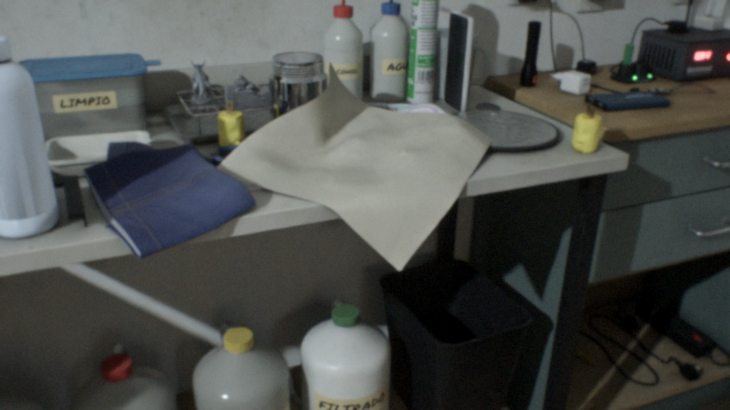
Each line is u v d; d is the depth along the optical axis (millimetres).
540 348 1400
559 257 1294
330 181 879
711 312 1706
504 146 1002
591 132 996
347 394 1195
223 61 1212
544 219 1320
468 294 1423
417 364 1287
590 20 1499
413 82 1219
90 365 1347
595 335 1737
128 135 976
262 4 1200
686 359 1651
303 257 1446
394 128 1026
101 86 1122
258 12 1202
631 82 1392
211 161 941
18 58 1080
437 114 1042
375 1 1281
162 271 1328
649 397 1523
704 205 1309
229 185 804
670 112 1214
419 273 1409
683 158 1232
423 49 1190
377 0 1282
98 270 1275
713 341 1714
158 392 1435
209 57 1200
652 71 1464
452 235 1516
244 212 806
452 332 1483
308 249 1443
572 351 1172
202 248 1342
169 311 1369
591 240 1080
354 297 1544
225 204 790
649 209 1250
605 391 1539
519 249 1417
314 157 974
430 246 1573
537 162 973
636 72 1425
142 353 1383
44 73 966
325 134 1007
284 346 1520
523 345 1458
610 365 1626
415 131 1002
